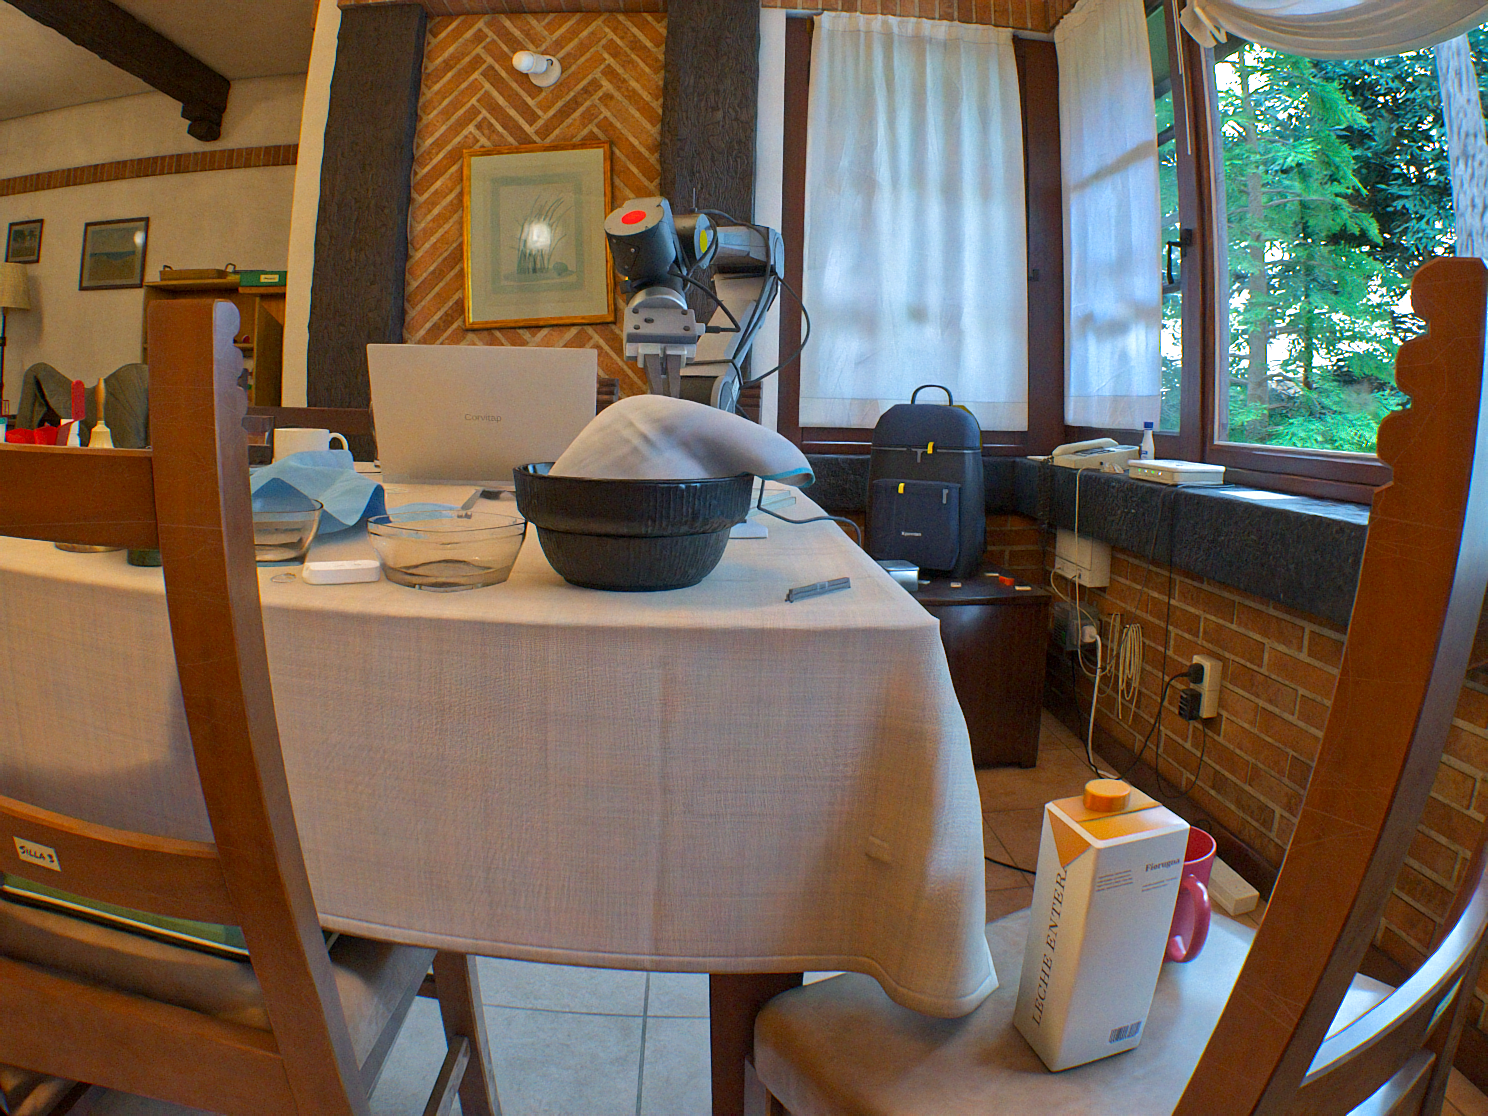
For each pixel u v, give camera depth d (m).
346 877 0.561
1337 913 0.231
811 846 0.589
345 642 0.562
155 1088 0.467
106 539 0.430
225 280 4.096
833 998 0.606
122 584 0.548
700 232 0.927
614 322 2.739
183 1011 0.490
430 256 2.695
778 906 0.587
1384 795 0.226
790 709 0.586
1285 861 0.256
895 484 2.413
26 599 0.539
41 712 0.539
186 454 0.430
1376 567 0.240
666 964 0.578
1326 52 1.342
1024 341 2.769
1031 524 2.770
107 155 4.337
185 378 0.426
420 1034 1.043
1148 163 2.133
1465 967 0.341
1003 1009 0.575
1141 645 2.046
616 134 2.736
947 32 2.764
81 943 0.505
